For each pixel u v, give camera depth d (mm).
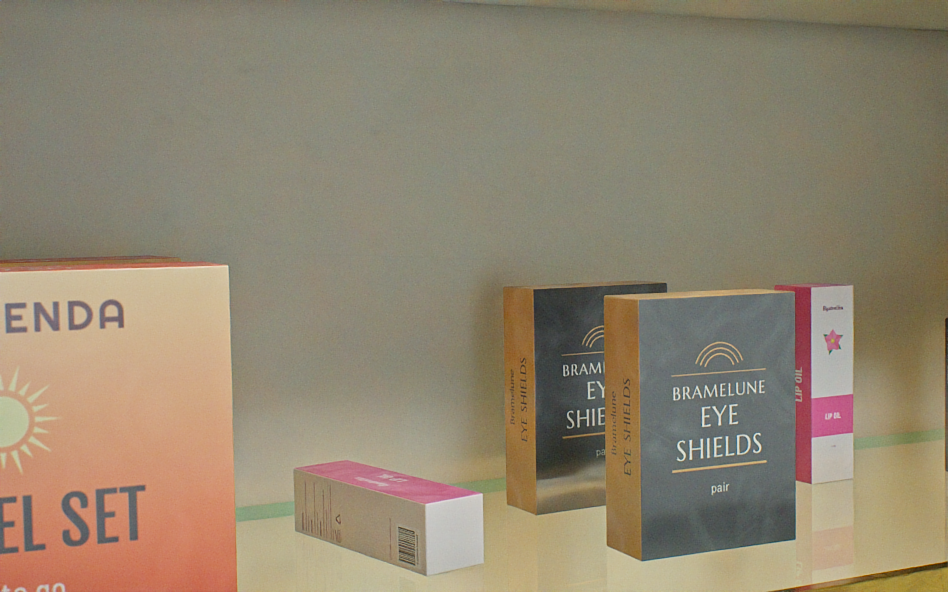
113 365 442
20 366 431
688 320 555
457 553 542
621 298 557
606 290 653
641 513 550
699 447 560
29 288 431
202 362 453
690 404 557
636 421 550
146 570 449
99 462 442
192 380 452
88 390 439
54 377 435
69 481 438
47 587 437
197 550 455
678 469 556
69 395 437
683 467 557
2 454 430
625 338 555
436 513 535
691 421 558
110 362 441
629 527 558
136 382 445
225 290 455
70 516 439
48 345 434
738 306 565
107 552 444
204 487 455
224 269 454
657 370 550
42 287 432
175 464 451
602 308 652
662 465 553
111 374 442
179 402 451
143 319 445
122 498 445
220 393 456
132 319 443
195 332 451
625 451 559
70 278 435
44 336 433
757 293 569
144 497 448
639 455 549
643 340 546
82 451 439
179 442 451
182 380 451
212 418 455
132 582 447
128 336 443
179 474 452
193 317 451
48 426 435
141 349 445
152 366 447
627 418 556
